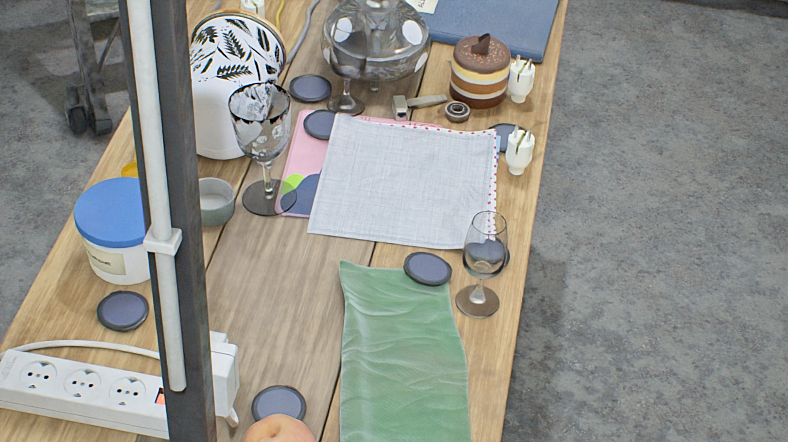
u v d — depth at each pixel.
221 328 1.513
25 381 1.393
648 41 3.301
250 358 1.483
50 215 2.702
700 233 2.789
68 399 1.375
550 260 2.699
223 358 1.184
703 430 2.398
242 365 1.475
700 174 2.932
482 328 1.539
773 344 2.566
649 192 2.876
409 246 1.633
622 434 2.379
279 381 1.461
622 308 2.612
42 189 2.758
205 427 1.180
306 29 1.949
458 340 1.520
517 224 1.675
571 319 2.581
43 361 1.411
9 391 1.382
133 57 0.862
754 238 2.788
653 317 2.599
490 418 1.442
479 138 1.786
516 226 1.672
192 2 1.993
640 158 2.960
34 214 2.701
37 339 1.484
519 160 1.716
